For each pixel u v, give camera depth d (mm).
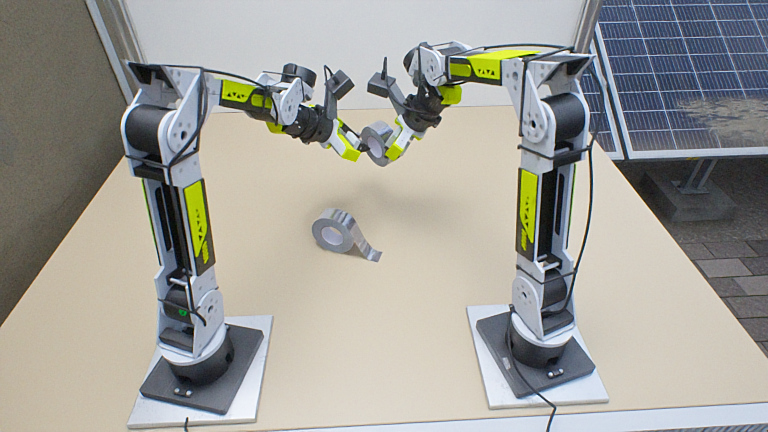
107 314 812
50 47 1862
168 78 489
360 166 1177
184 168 536
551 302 650
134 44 1218
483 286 864
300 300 837
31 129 1736
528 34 1300
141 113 503
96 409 677
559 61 500
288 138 1286
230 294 848
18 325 793
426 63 733
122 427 656
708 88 1851
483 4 1239
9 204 1613
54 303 831
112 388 703
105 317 807
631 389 703
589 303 833
